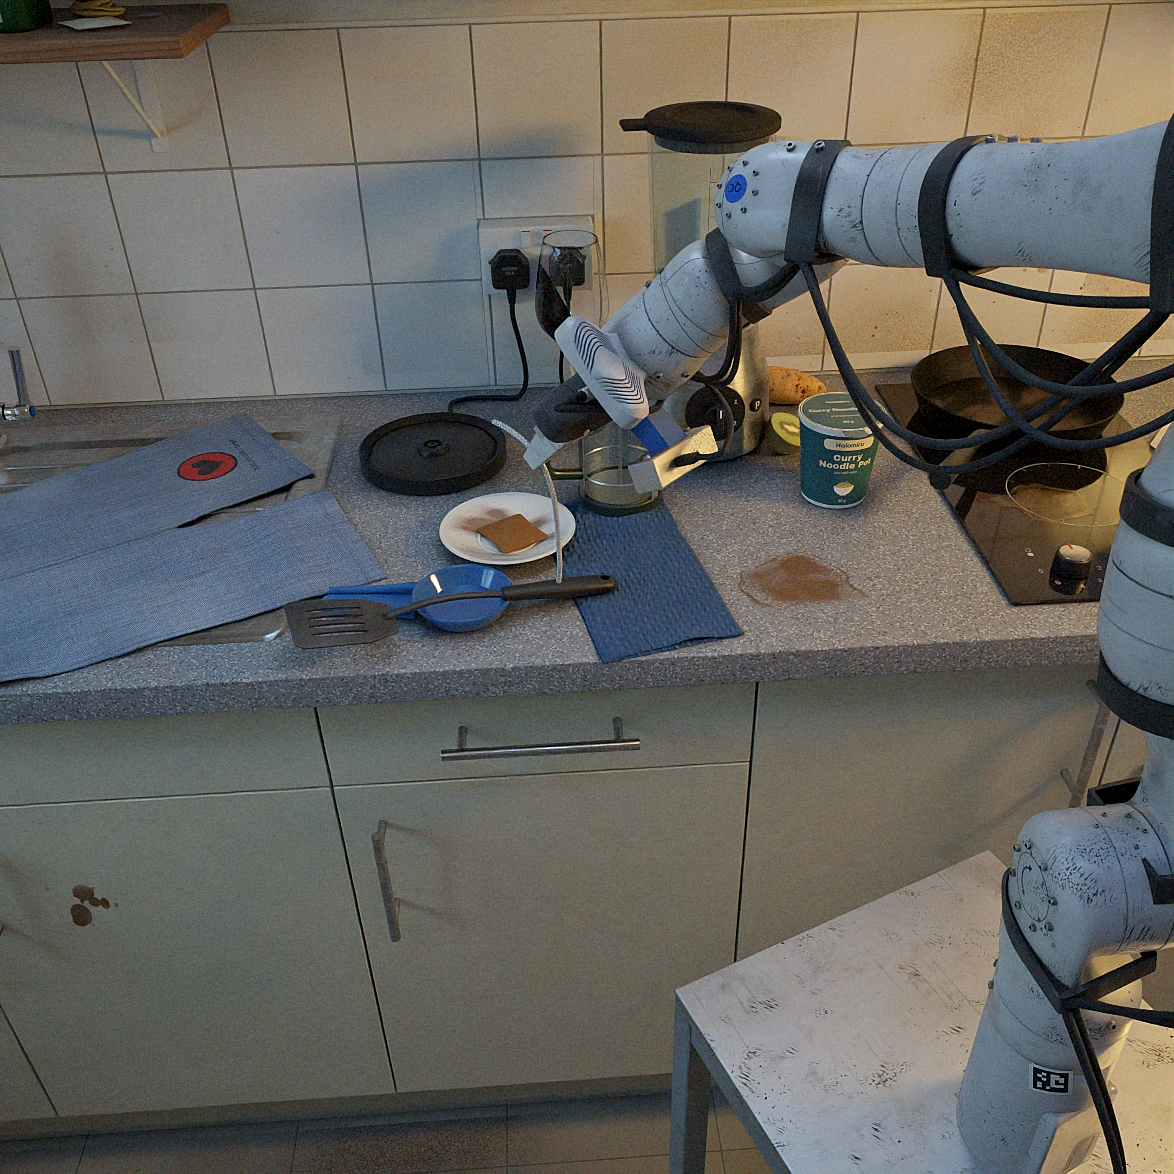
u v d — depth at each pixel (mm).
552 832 1267
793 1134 883
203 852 1249
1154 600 592
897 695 1184
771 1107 901
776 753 1220
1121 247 536
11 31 1143
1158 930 684
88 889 1269
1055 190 556
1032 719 1216
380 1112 1670
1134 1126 883
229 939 1334
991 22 1359
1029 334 1593
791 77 1379
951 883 1083
